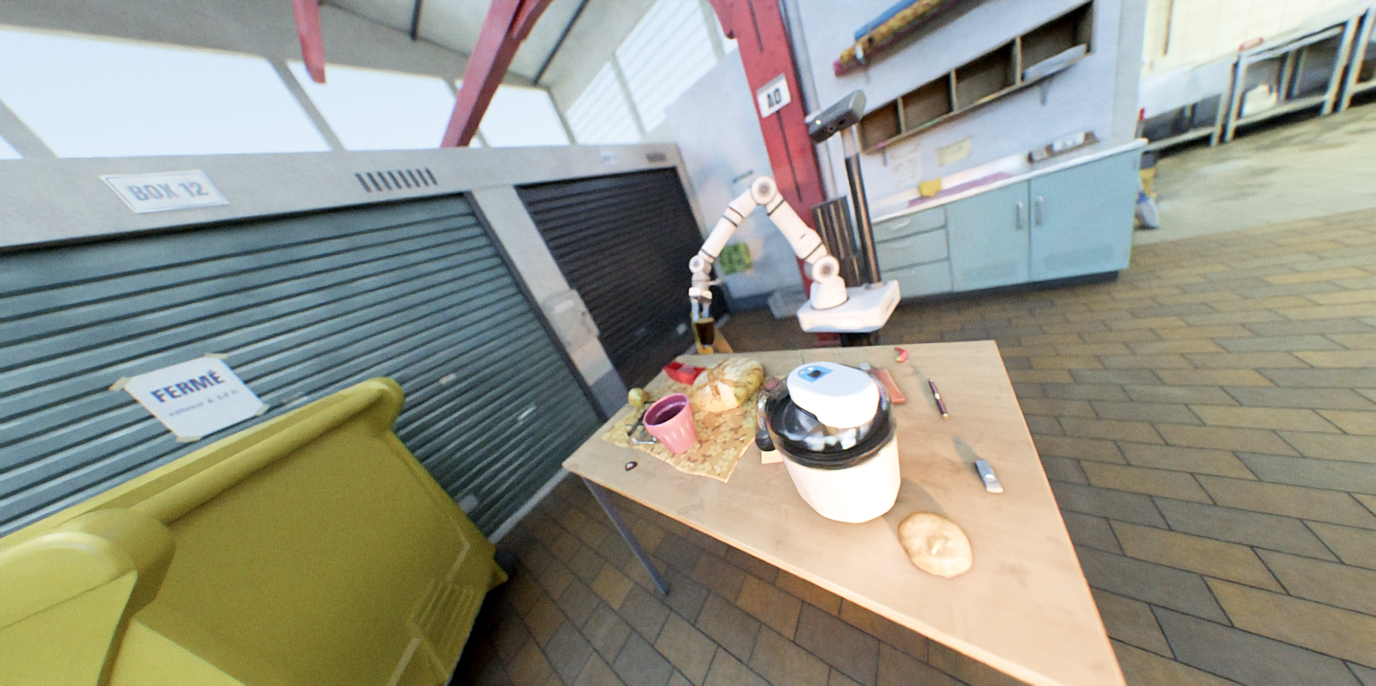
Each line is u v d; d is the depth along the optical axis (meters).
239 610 0.773
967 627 0.353
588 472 0.914
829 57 2.572
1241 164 2.686
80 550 0.561
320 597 0.920
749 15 1.828
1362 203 1.745
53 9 4.355
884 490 0.471
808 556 0.483
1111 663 0.297
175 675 0.677
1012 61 1.963
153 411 1.149
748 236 3.783
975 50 2.140
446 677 1.104
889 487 0.476
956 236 2.226
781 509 0.572
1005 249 2.116
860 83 2.546
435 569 1.277
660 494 0.723
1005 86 2.139
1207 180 2.667
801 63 1.840
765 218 3.554
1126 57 1.846
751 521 0.573
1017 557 0.390
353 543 1.052
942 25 2.165
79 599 0.587
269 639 0.798
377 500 1.181
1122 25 1.803
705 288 1.168
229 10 5.493
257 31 5.709
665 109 3.568
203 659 0.688
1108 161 1.707
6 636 0.569
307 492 0.995
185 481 0.719
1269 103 3.087
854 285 1.322
